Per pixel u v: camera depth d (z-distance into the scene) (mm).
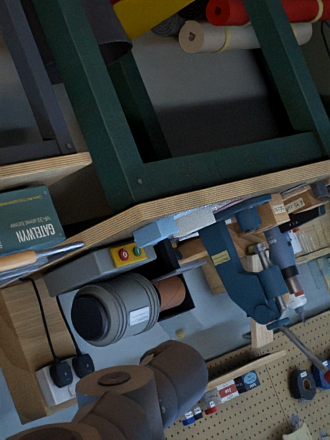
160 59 3690
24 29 2319
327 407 3657
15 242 2165
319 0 3614
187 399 276
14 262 2089
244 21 3322
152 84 3616
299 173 2799
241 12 3282
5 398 2787
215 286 3433
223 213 2768
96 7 2659
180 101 3691
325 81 3968
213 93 3837
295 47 3045
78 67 2413
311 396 3566
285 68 3019
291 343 3635
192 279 3438
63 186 3177
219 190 2545
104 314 2469
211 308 3456
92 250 2473
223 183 2642
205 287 3469
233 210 2749
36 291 2612
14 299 2641
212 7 3271
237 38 3498
